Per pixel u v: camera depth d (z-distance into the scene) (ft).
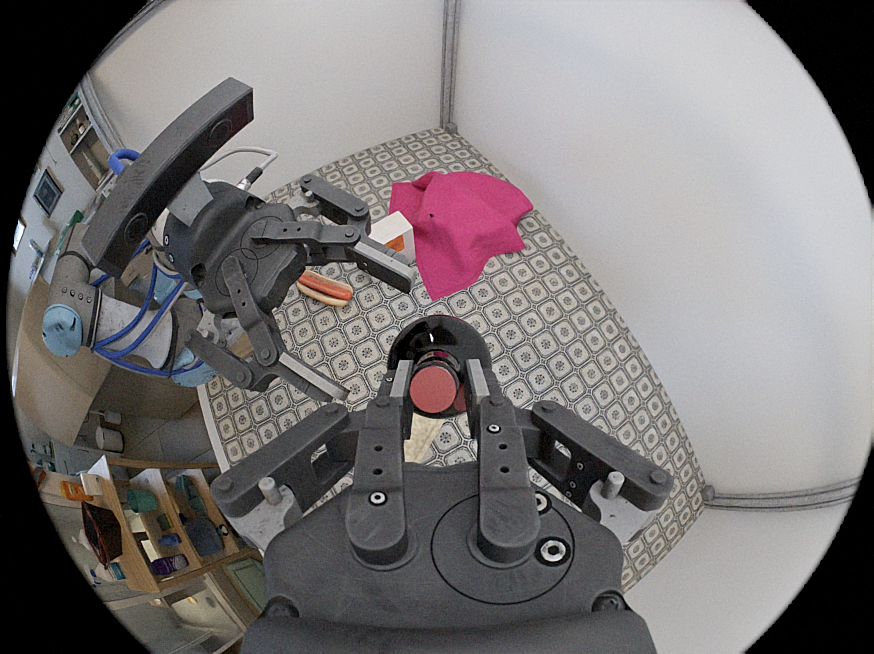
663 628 0.572
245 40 0.848
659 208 1.169
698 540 1.076
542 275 1.934
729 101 0.463
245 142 1.596
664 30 0.463
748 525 0.754
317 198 0.543
